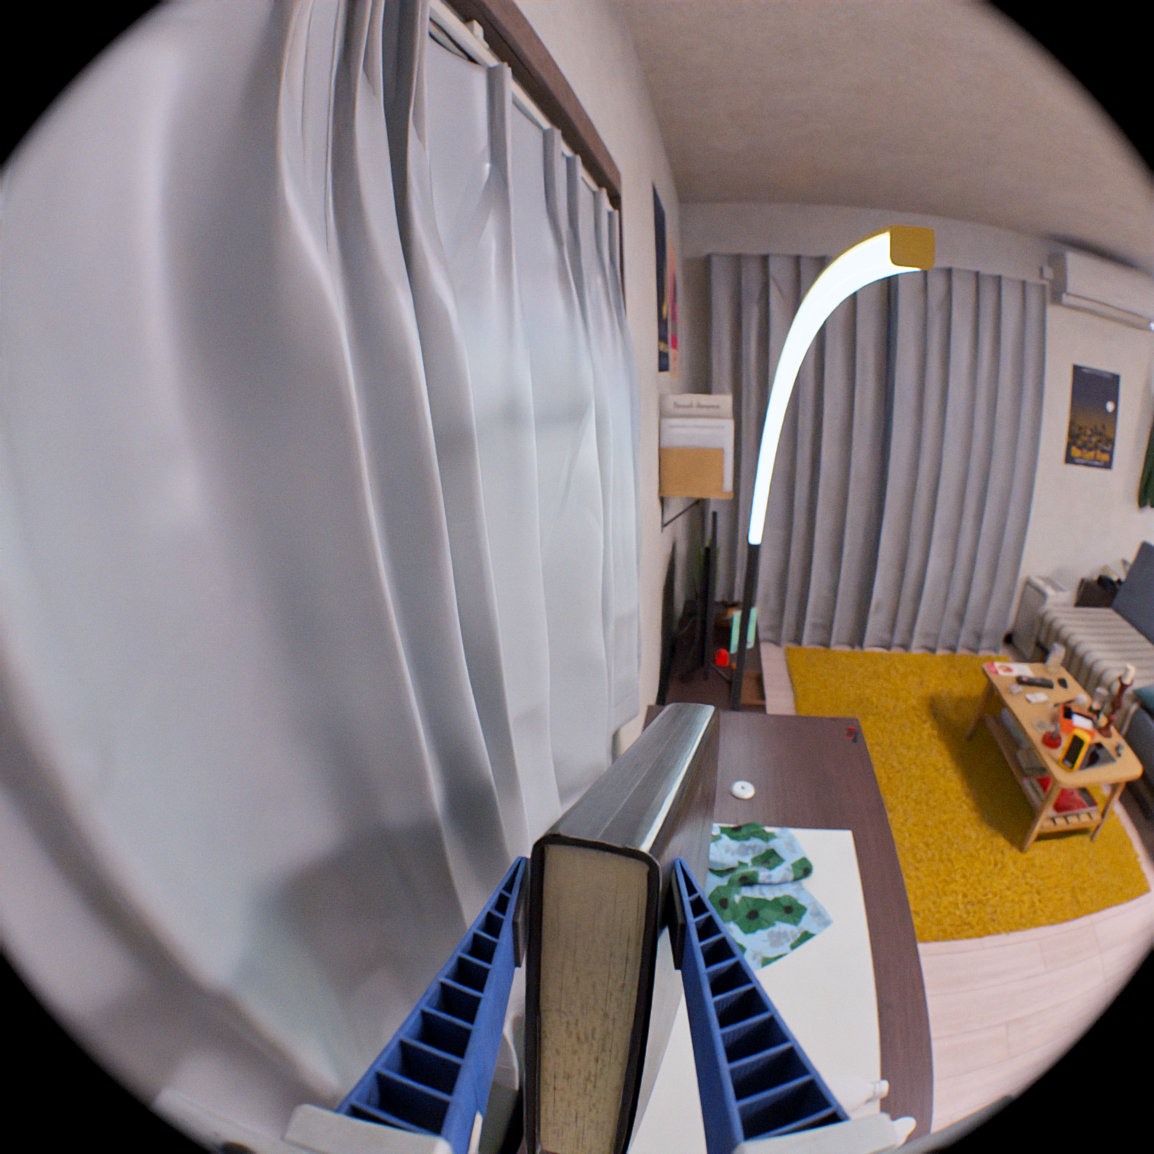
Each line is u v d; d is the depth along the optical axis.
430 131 0.309
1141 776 1.325
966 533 2.571
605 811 0.154
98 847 0.095
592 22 0.630
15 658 0.078
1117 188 0.996
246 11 0.128
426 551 0.268
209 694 0.202
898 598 2.723
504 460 0.428
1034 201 1.544
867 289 2.300
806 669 2.712
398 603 0.280
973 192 1.688
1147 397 2.041
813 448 2.658
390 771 0.253
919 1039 0.381
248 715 0.227
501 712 0.359
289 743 0.246
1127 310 1.799
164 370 0.174
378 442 0.250
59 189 0.097
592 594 0.640
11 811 0.098
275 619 0.224
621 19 0.868
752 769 0.869
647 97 1.274
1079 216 1.483
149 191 0.142
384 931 0.303
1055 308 2.104
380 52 0.198
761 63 1.054
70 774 0.089
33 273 0.095
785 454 2.693
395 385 0.240
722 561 2.974
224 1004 0.121
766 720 0.994
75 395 0.127
